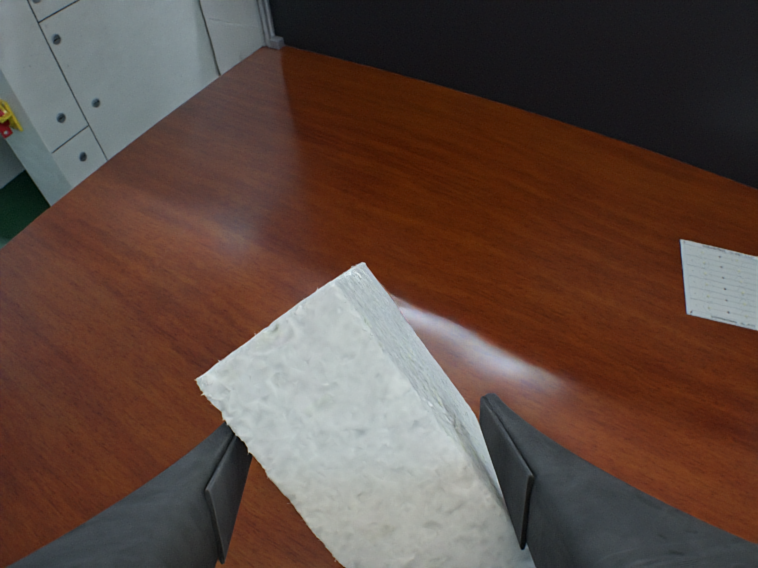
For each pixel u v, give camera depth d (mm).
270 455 108
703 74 569
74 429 449
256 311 530
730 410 442
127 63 904
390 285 547
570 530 77
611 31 594
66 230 614
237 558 381
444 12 694
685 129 632
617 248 571
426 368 154
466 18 684
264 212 622
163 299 543
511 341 499
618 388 463
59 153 848
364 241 587
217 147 707
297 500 109
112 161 698
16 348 506
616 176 649
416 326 513
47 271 572
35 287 558
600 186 637
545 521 85
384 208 620
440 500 108
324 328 105
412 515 108
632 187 636
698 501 393
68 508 403
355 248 581
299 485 109
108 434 446
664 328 502
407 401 106
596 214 606
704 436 428
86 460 431
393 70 814
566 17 611
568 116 714
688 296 524
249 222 612
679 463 415
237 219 615
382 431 107
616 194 628
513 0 631
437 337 505
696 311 512
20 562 67
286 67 841
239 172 671
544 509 87
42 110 786
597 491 83
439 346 498
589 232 588
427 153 684
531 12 630
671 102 617
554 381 470
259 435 108
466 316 519
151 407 463
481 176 653
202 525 88
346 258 572
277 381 107
